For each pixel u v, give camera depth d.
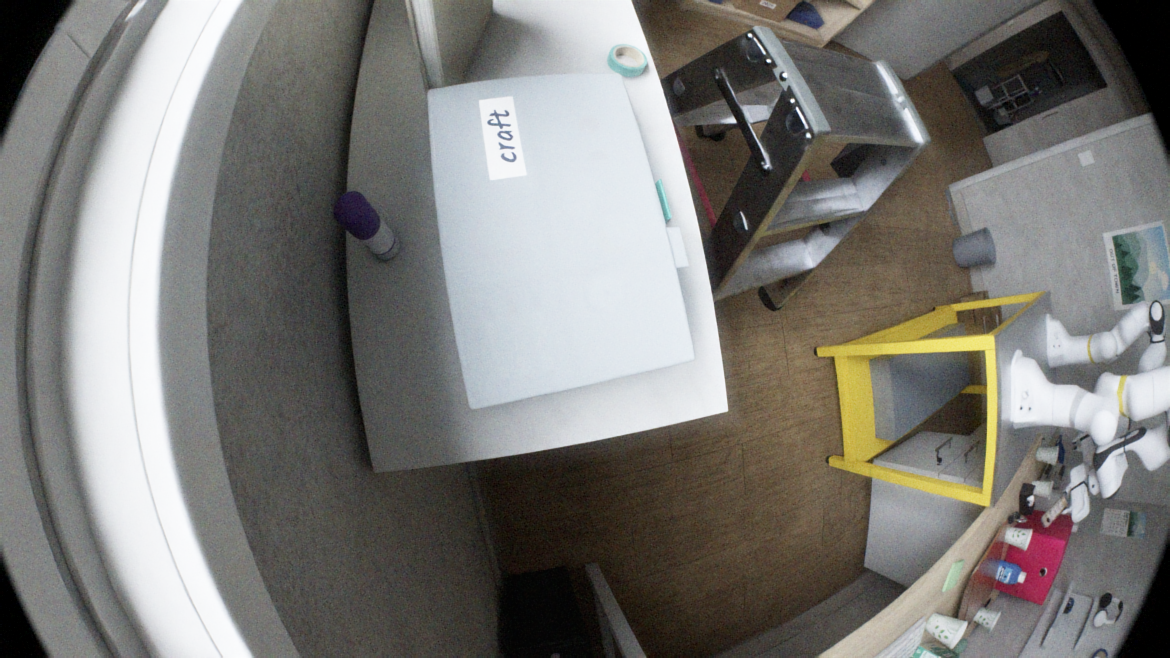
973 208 1.491
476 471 1.041
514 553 1.051
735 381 1.207
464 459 0.317
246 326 0.164
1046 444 0.894
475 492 0.954
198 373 0.099
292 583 0.151
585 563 1.090
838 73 0.452
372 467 0.332
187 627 0.067
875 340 1.175
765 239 1.257
